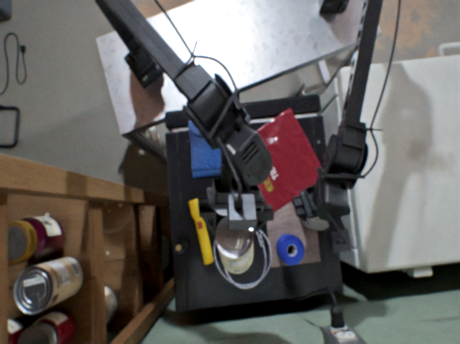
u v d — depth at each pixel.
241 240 0.584
